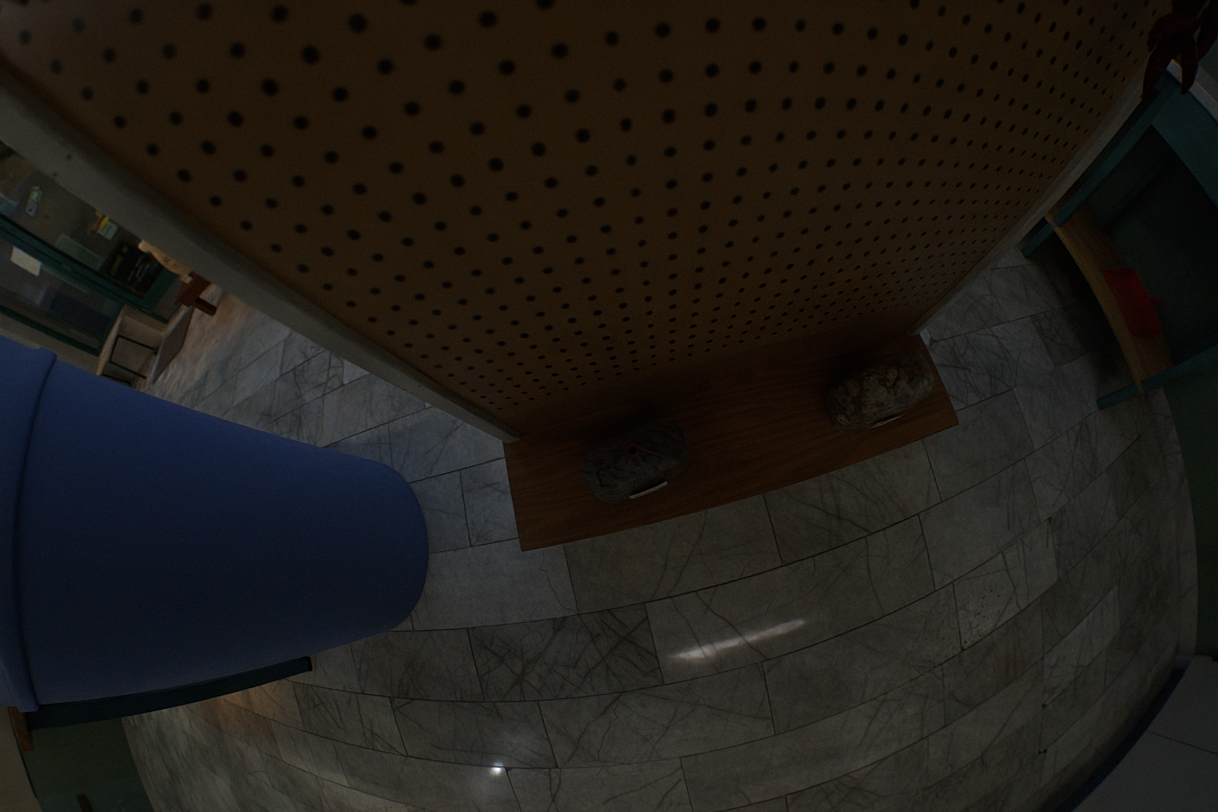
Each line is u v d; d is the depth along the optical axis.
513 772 0.561
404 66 0.094
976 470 0.548
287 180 0.120
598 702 0.584
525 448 0.614
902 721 0.447
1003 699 0.381
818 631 0.548
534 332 0.334
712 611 0.598
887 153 0.172
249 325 1.160
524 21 0.090
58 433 0.101
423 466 0.780
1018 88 0.081
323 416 0.892
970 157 0.159
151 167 0.063
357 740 0.622
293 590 0.380
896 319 0.475
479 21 0.086
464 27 0.086
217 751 0.655
